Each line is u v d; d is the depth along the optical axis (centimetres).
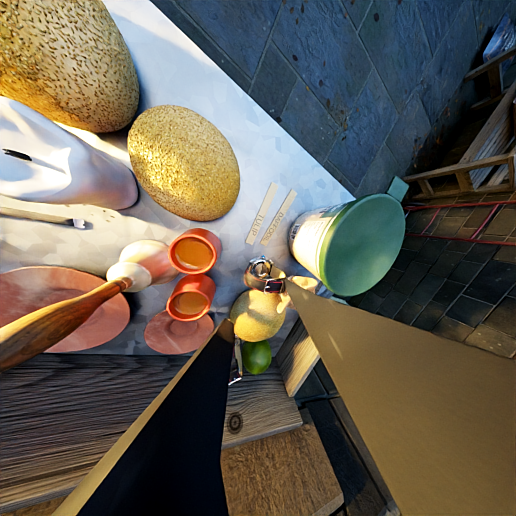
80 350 20.5
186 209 14.5
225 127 17.3
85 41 9.4
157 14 12.9
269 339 33.6
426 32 100.9
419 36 100.2
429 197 143.6
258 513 16.0
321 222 16.6
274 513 16.5
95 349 21.1
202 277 20.2
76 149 10.0
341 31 84.2
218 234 21.4
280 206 23.2
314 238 16.7
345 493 22.1
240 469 18.3
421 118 124.7
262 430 22.0
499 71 114.3
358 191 129.0
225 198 15.4
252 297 22.8
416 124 125.1
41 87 9.5
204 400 5.7
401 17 92.3
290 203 23.3
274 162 20.6
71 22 8.8
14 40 8.1
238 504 16.0
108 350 21.8
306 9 75.8
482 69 116.5
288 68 81.8
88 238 16.6
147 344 21.8
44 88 9.6
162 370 23.4
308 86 88.2
